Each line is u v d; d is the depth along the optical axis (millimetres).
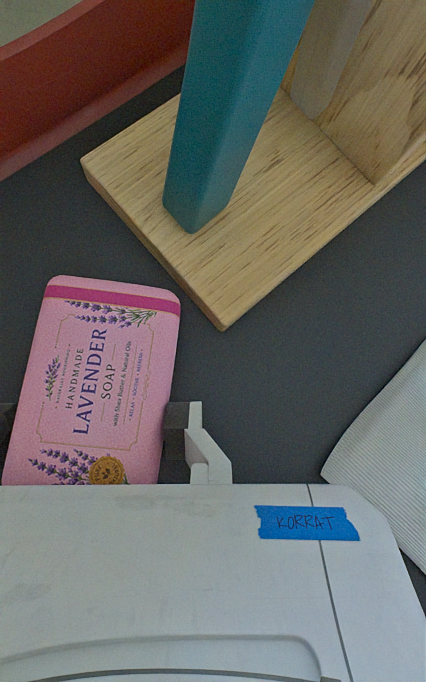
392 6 150
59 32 171
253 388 193
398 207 222
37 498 112
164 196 176
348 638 85
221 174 151
